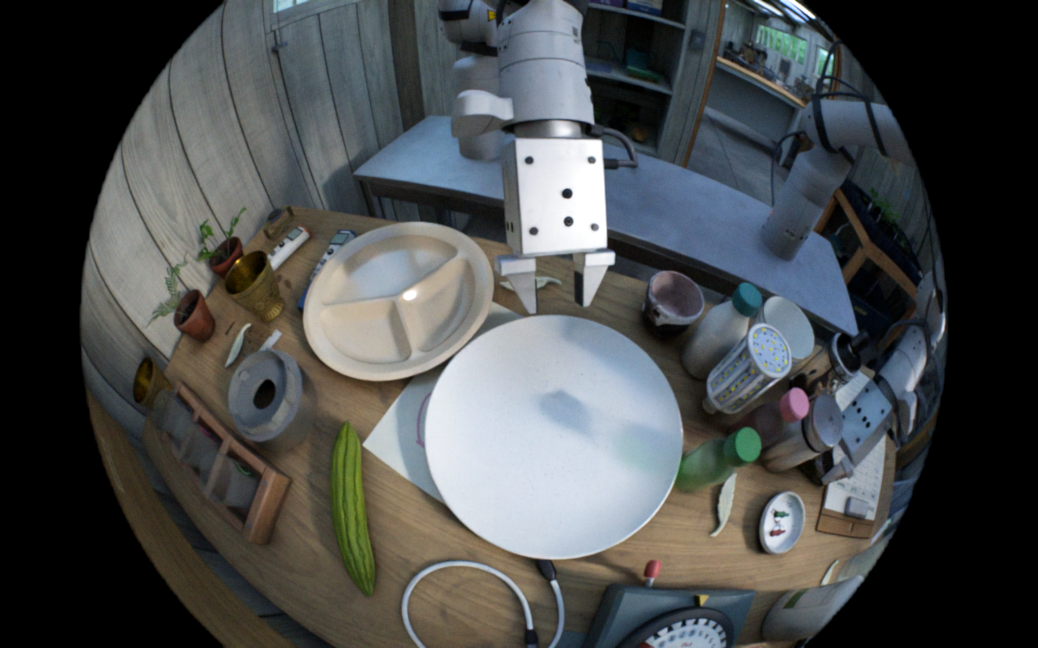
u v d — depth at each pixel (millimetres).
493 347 397
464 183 574
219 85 318
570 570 276
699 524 294
